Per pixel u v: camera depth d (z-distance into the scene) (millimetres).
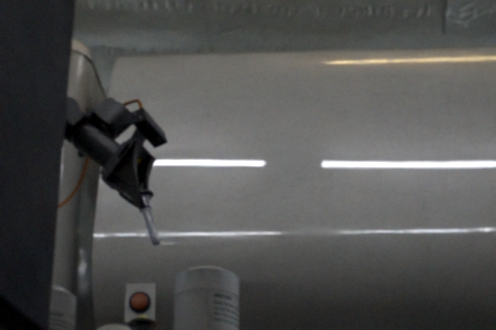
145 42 8792
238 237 3962
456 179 4032
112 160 2337
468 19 8228
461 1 8020
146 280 3948
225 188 4070
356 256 3915
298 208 4007
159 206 4045
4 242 583
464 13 8158
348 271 3909
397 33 8444
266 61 4421
